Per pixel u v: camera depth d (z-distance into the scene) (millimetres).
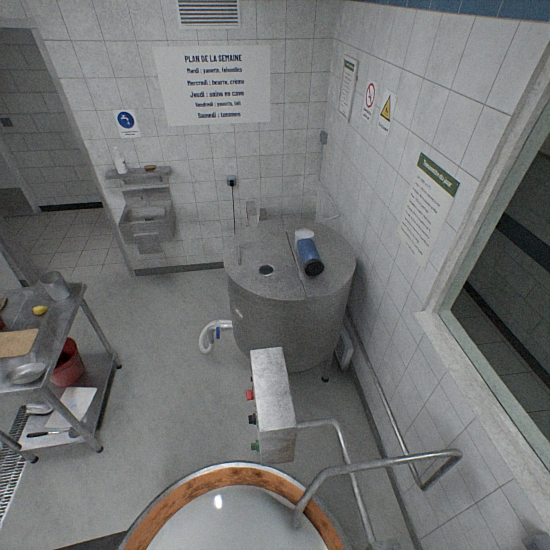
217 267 3515
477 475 1243
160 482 2026
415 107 1399
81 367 2320
